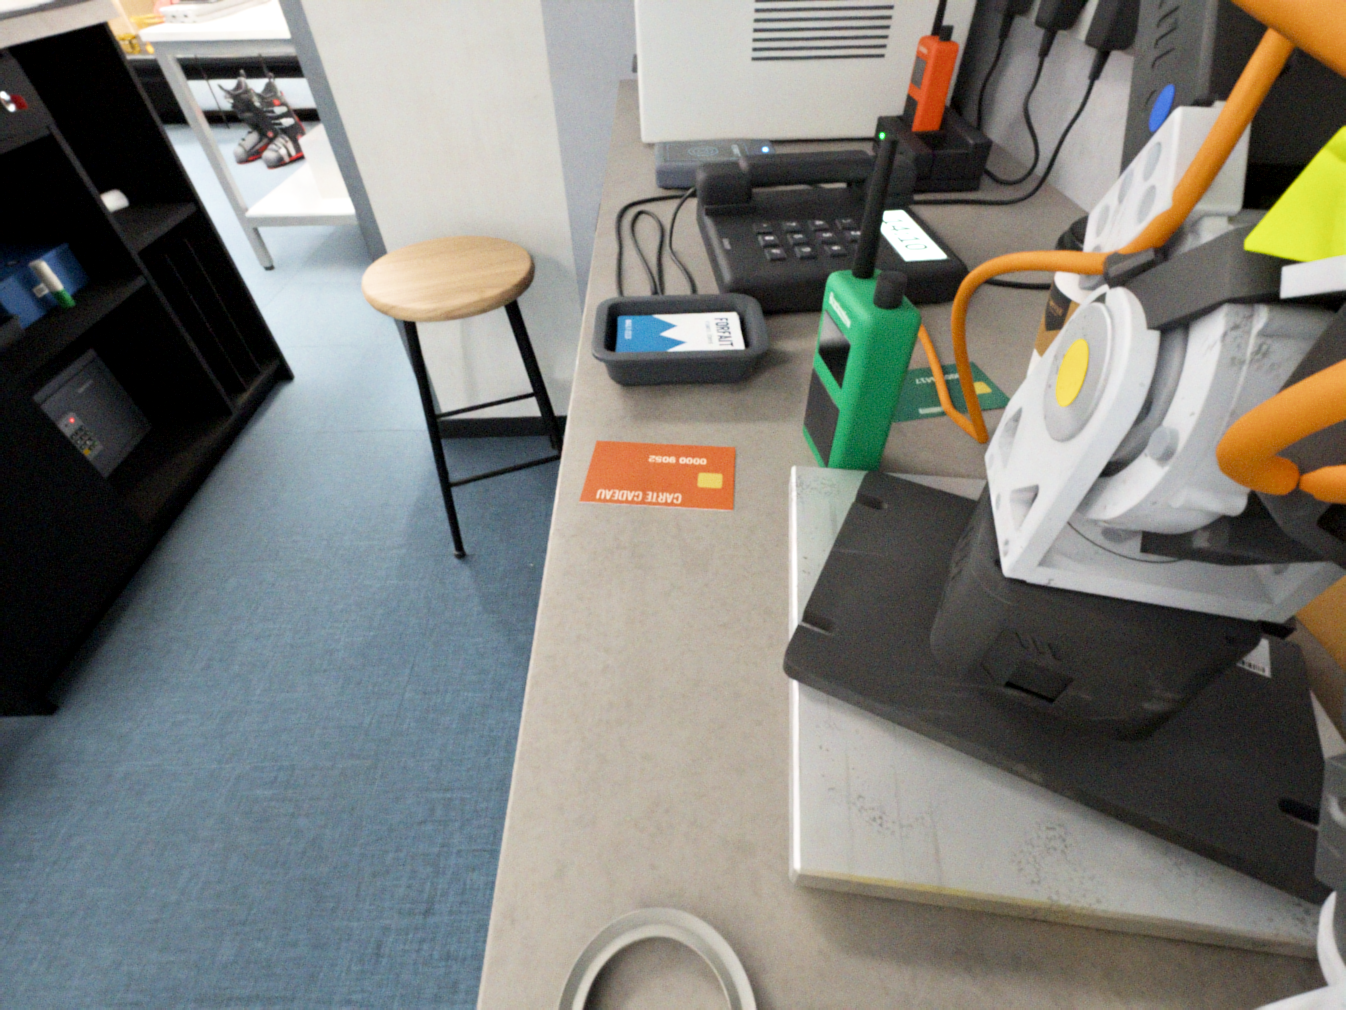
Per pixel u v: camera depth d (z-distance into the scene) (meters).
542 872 0.217
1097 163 0.617
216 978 0.929
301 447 1.806
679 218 0.635
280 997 0.912
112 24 4.877
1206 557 0.164
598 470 0.364
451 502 1.401
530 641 1.333
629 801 0.234
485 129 1.269
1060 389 0.173
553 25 1.152
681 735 0.251
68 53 1.420
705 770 0.241
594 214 1.393
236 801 1.108
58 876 1.029
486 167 1.319
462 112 1.247
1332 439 0.092
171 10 2.131
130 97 1.483
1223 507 0.139
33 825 1.085
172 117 4.242
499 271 1.193
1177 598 0.187
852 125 0.792
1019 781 0.219
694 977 0.196
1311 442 0.095
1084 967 0.196
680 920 0.202
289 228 2.967
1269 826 0.200
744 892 0.212
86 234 1.414
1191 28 0.154
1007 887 0.196
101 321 1.564
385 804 1.101
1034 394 0.198
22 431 1.175
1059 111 0.673
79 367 1.525
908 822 0.210
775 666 0.273
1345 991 0.101
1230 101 0.129
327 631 1.358
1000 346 0.454
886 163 0.267
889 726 0.234
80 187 1.345
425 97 1.227
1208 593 0.183
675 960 0.199
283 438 1.837
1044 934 0.203
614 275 0.546
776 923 0.206
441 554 1.510
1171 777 0.211
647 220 0.633
